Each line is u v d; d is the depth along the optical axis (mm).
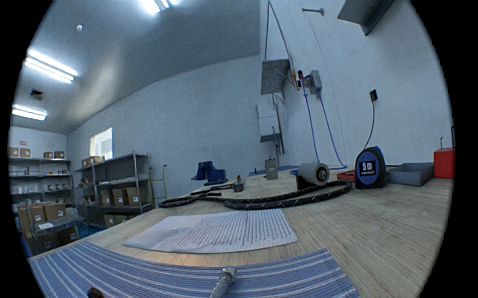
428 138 148
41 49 680
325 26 543
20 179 1351
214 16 1872
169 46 2284
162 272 123
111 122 3416
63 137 3560
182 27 1949
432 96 113
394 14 141
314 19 616
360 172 246
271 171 763
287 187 486
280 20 1173
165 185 3147
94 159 3030
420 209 77
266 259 138
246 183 796
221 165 3012
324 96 783
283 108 1918
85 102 2743
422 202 83
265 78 1506
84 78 1991
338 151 722
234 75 3028
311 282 84
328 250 119
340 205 216
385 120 332
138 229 264
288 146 1967
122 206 2756
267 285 96
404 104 227
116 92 3027
